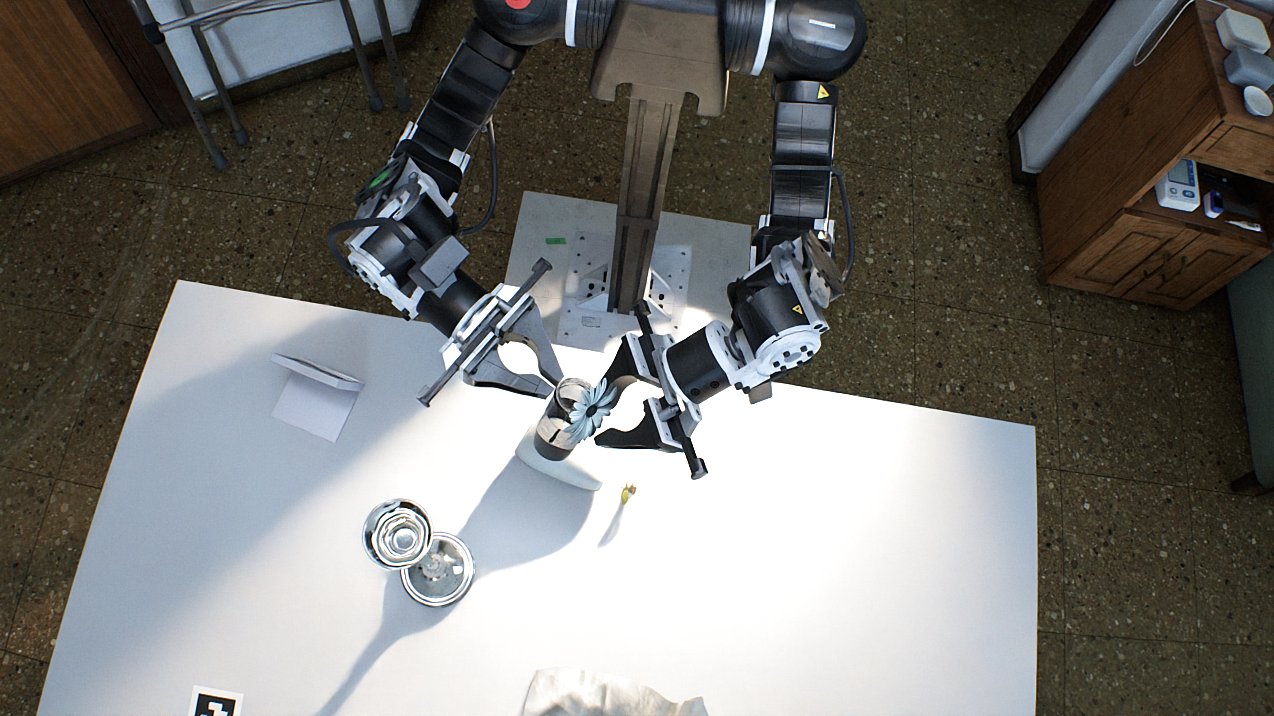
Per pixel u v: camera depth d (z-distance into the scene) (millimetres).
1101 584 1842
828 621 973
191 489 959
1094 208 1875
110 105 1929
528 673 920
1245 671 1784
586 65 2276
